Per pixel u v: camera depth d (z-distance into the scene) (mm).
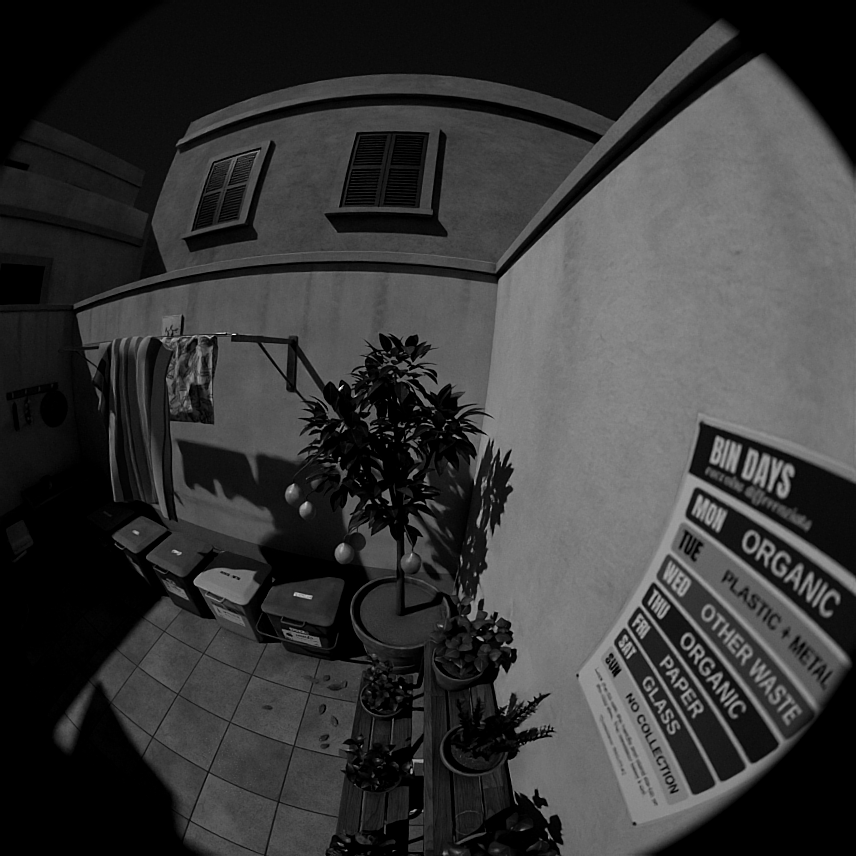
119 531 1044
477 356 1241
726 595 119
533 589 541
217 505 1406
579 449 467
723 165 100
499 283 1144
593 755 150
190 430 1312
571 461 491
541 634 447
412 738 725
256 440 1320
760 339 126
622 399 355
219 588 1024
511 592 660
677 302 236
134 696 368
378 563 1462
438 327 1216
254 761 408
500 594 738
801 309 73
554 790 146
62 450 1121
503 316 1064
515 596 628
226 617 1054
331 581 1295
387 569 1471
